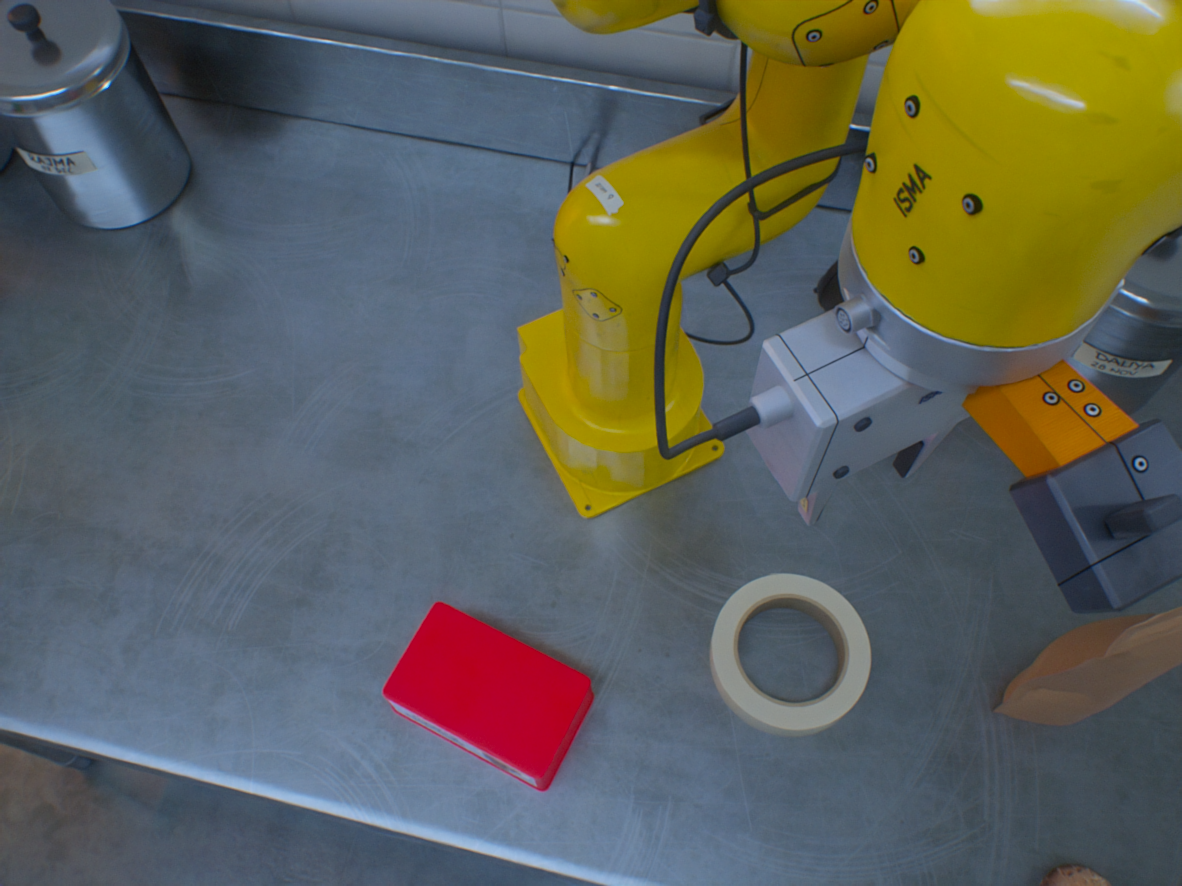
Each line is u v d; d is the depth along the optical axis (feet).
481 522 2.597
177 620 2.498
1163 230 0.823
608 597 2.501
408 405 2.756
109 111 2.722
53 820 5.002
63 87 2.595
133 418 2.756
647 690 2.397
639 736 2.349
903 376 1.038
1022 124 0.721
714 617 2.473
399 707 2.267
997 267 0.813
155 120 2.895
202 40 3.034
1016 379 0.971
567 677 2.252
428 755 2.340
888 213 0.873
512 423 2.725
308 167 3.143
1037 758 2.309
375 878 4.853
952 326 0.906
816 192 1.957
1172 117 0.711
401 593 2.517
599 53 2.838
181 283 2.954
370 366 2.814
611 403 2.345
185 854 4.919
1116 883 2.189
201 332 2.877
